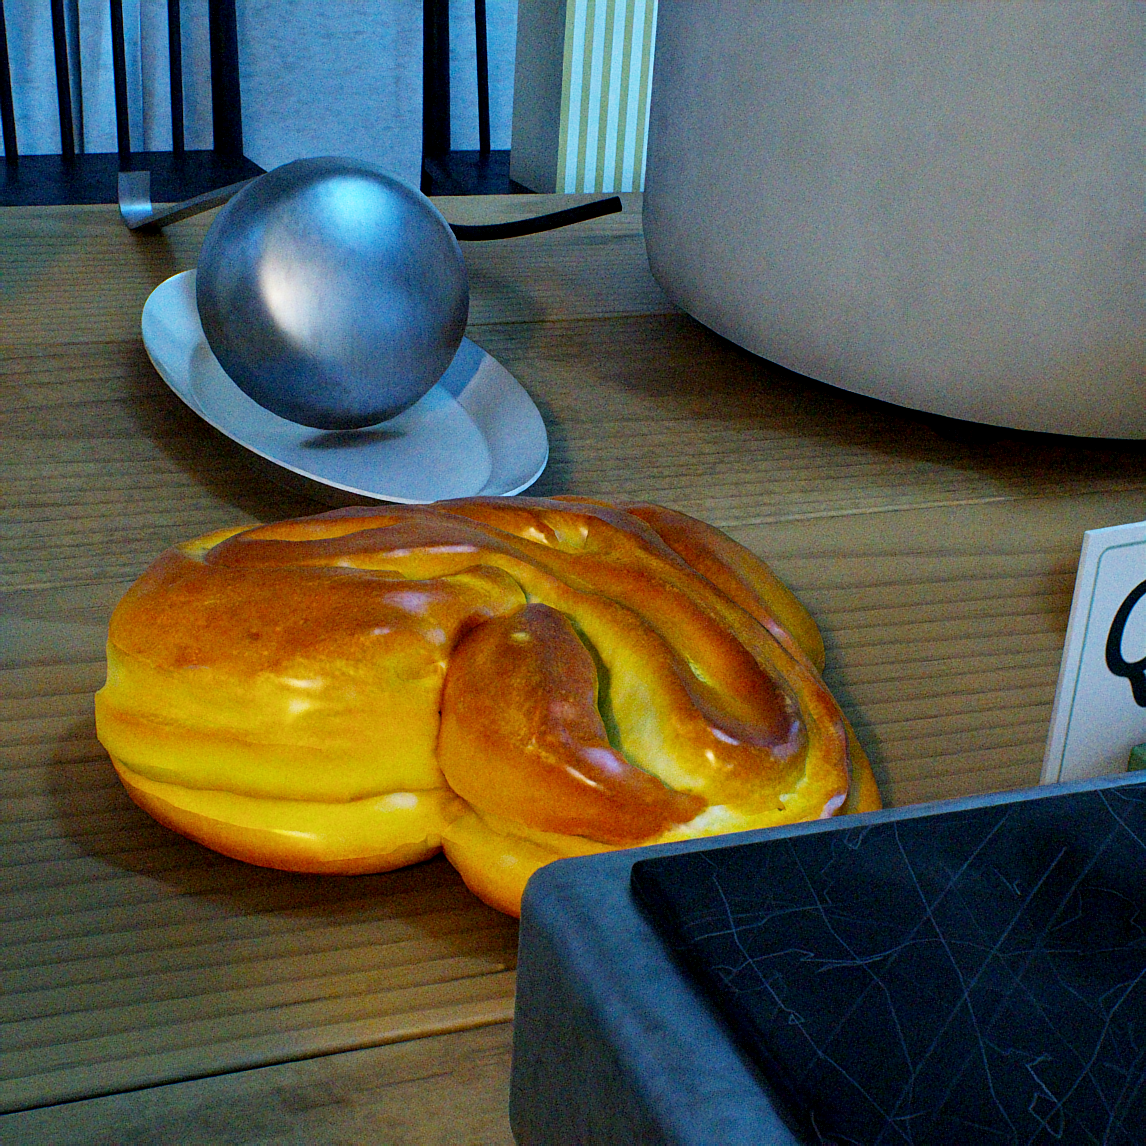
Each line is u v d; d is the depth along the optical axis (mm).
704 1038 227
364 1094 305
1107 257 550
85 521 505
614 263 777
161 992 326
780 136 594
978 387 574
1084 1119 212
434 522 390
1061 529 544
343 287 535
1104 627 360
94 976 328
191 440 564
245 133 2374
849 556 517
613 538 397
